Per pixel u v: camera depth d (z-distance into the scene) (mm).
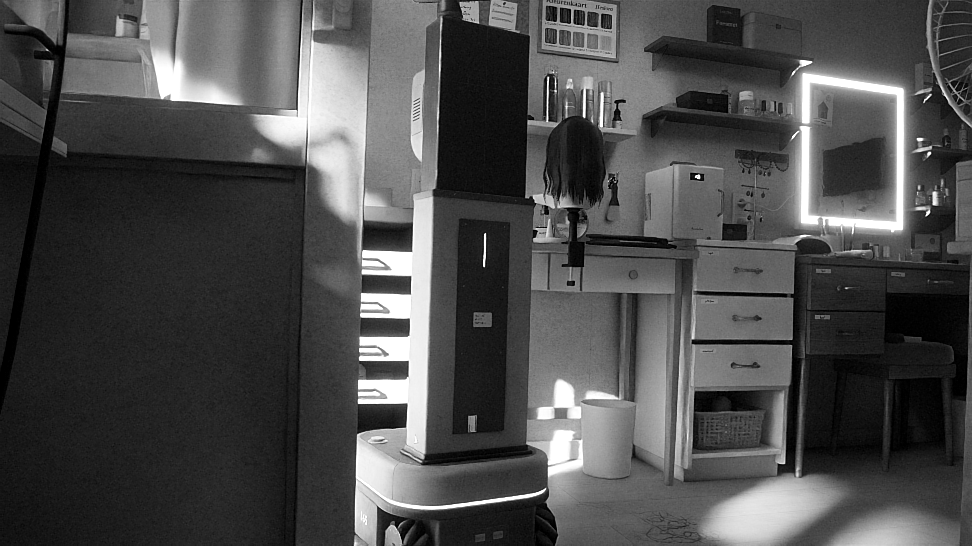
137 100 1026
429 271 1513
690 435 2294
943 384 2600
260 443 1081
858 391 2949
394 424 2409
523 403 1621
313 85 1070
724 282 2309
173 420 1049
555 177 2076
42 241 1004
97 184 1024
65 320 1012
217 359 1066
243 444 1075
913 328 2868
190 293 1057
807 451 2810
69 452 1011
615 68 2668
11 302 993
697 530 1847
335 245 1077
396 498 1476
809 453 2774
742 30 2711
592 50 2638
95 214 1023
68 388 1012
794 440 2788
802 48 2888
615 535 1798
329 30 1076
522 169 1636
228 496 1068
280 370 1090
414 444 1553
